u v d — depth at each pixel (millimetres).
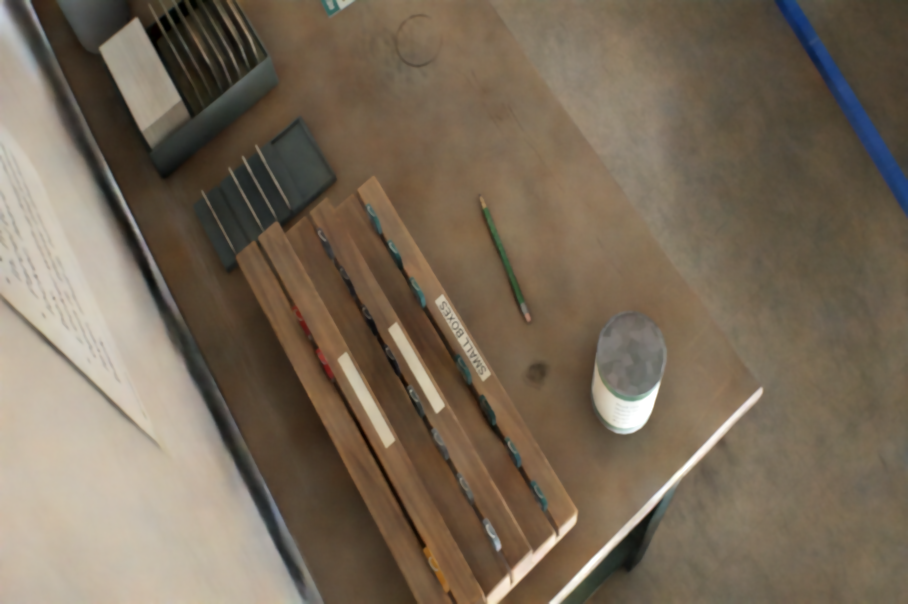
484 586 949
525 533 993
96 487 488
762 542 1898
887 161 1913
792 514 1911
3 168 655
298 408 1102
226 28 1209
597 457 1058
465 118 1207
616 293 1118
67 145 1108
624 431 1060
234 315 1145
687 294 1111
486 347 1108
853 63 2223
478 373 1051
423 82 1228
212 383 1309
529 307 1120
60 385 522
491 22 1249
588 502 1043
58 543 388
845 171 2138
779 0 2061
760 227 2110
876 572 1863
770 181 2143
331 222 1090
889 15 2258
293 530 1058
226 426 1203
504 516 970
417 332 1072
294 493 1071
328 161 1202
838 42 2244
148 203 1202
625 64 2267
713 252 2100
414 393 986
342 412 986
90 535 436
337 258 1075
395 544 939
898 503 1901
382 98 1225
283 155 1202
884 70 2212
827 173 2139
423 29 1254
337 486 1070
